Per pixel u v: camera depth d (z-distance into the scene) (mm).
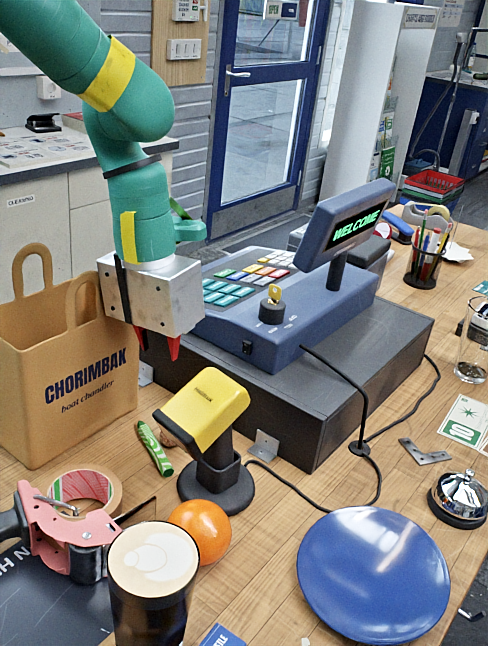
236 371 903
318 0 3790
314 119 4288
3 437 848
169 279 705
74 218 2265
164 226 712
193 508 707
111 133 661
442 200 4259
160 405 981
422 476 900
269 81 3709
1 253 2068
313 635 665
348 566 744
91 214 2325
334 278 1022
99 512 705
